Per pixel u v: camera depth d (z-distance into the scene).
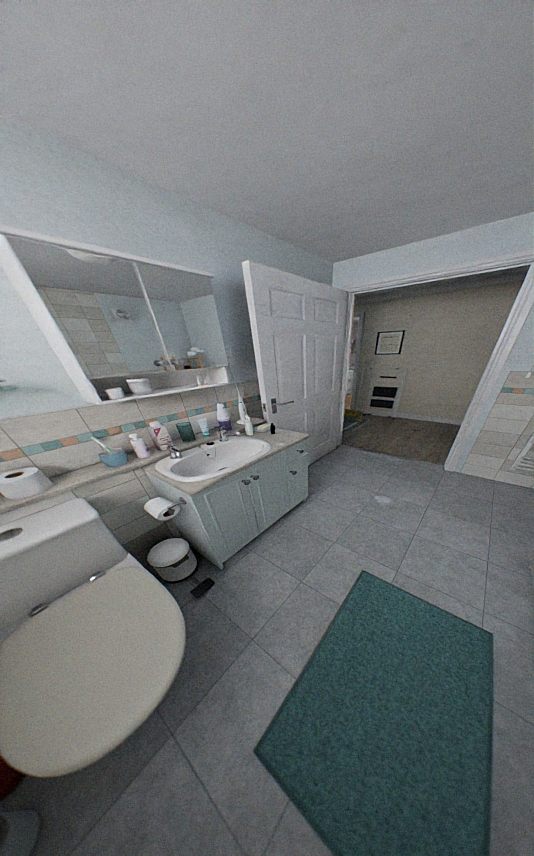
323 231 1.225
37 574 0.691
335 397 2.095
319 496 1.708
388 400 3.318
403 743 0.632
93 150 0.690
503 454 1.697
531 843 0.504
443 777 0.581
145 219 0.848
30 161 0.633
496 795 0.559
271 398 1.456
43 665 0.572
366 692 0.728
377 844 0.506
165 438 1.062
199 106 0.578
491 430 1.663
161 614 0.675
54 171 0.667
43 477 0.801
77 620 0.666
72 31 0.436
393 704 0.702
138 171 0.776
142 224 0.846
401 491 1.729
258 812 0.550
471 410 1.666
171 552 1.055
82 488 0.867
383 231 1.251
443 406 3.083
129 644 0.606
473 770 0.589
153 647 0.599
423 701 0.705
